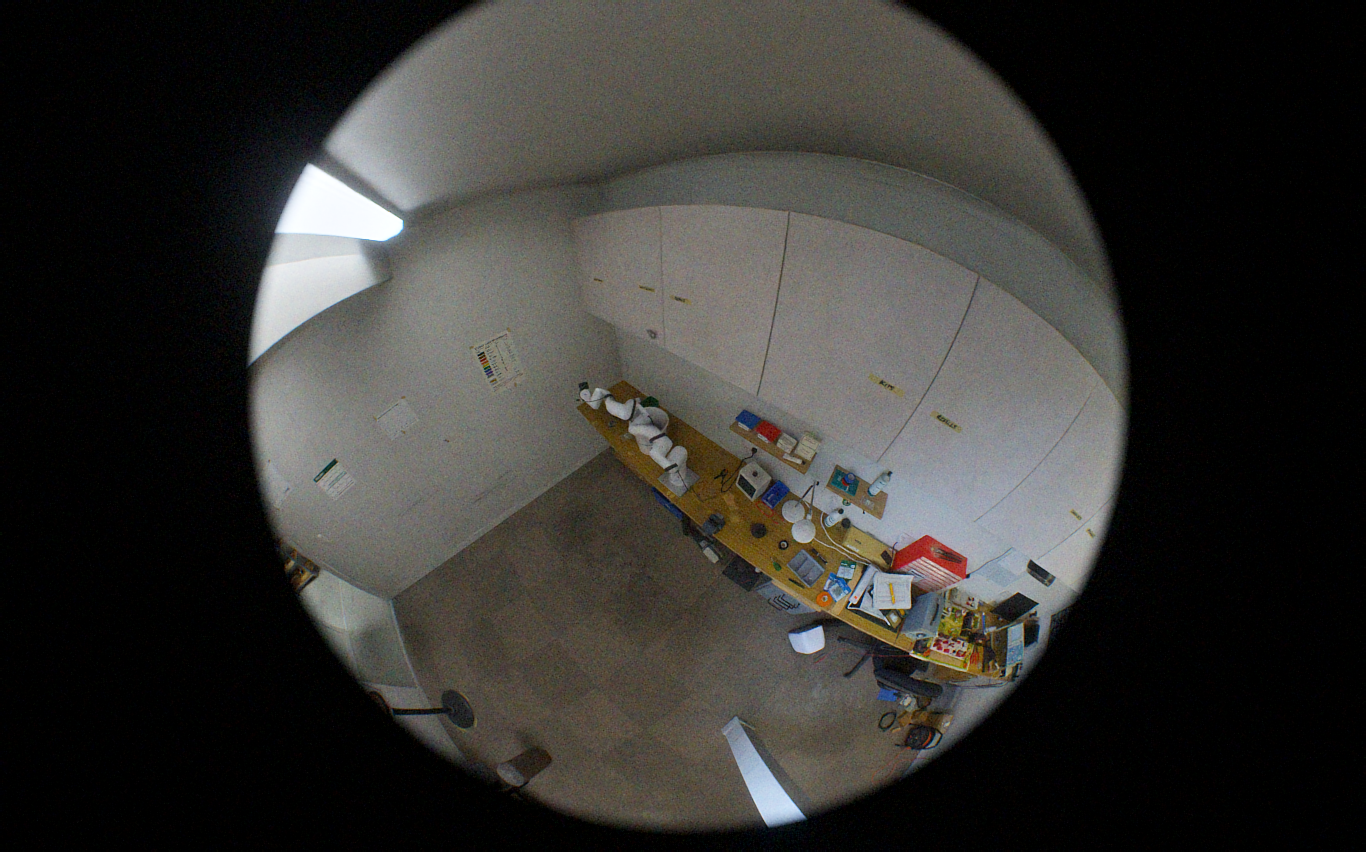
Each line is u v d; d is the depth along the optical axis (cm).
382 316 65.3
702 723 69.3
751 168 75.0
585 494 224.9
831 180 59.2
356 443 62.2
